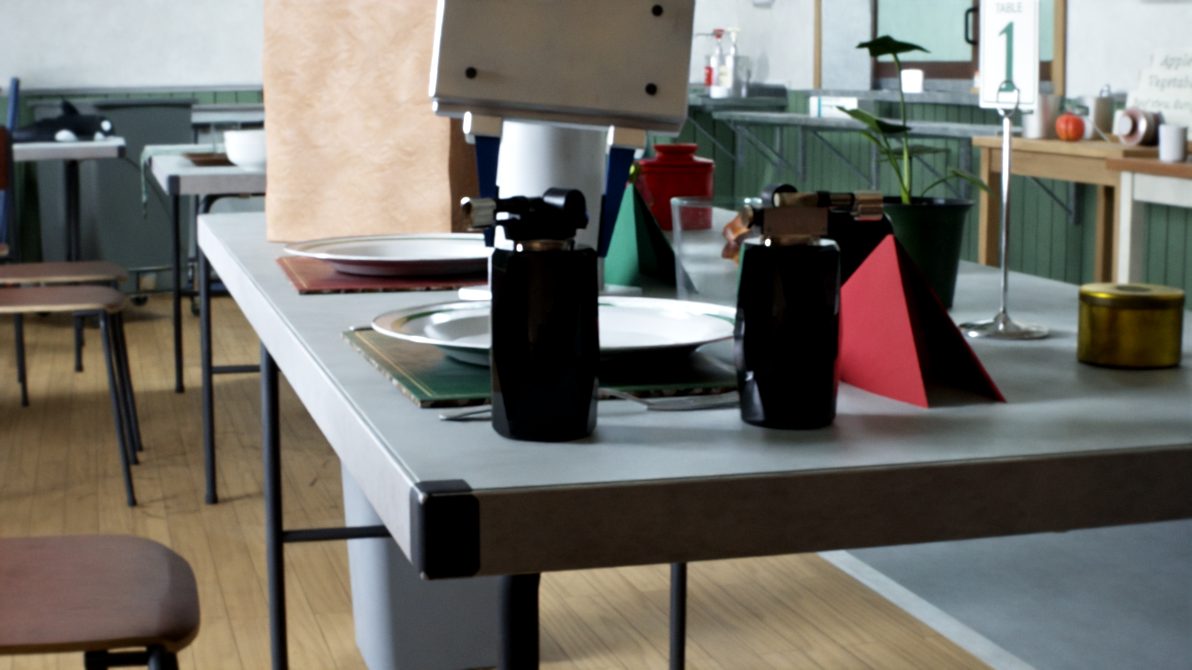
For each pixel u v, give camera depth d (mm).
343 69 2034
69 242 6954
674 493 861
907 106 6807
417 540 834
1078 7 5564
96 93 7800
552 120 957
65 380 5594
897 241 1136
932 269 1477
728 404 1047
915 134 6256
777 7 8066
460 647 2845
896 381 1080
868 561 3526
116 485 4135
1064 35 5642
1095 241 5407
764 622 3126
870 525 892
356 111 2031
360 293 1599
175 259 5318
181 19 7867
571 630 3079
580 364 944
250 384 5545
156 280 6930
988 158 5220
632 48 950
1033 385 1128
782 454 917
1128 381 1144
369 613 2813
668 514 862
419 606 2813
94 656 1530
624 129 952
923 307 1137
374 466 962
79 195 6240
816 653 2952
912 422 1004
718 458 907
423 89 1985
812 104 6878
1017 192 6008
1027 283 1712
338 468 4353
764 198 1003
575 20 950
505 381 945
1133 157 4481
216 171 3800
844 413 1031
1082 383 1136
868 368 1112
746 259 981
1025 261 5977
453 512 831
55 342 6419
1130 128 4630
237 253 1971
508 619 1018
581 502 849
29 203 7793
